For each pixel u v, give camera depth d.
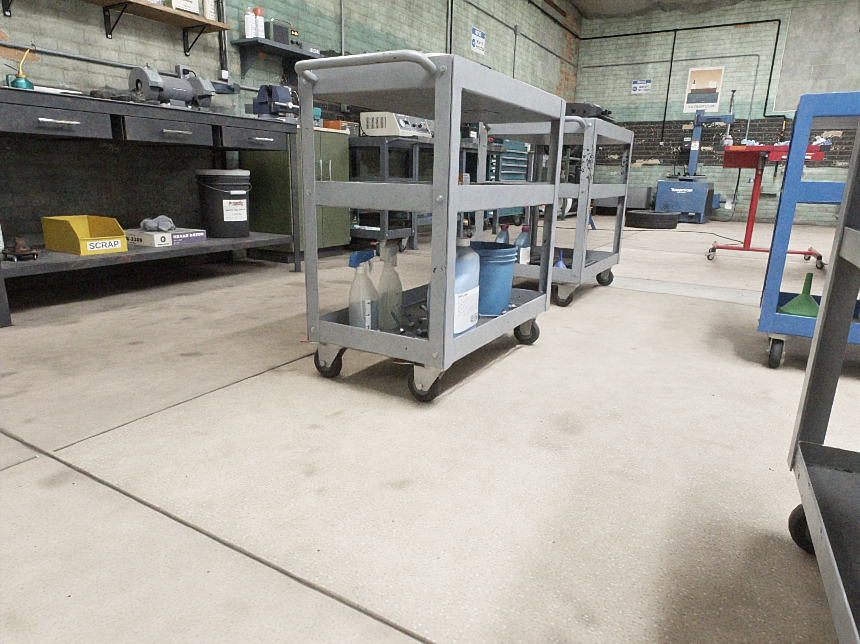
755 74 8.433
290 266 3.703
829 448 0.948
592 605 0.818
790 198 1.729
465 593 0.836
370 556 0.912
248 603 0.807
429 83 1.272
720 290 3.225
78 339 2.026
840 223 0.856
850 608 0.637
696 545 0.959
